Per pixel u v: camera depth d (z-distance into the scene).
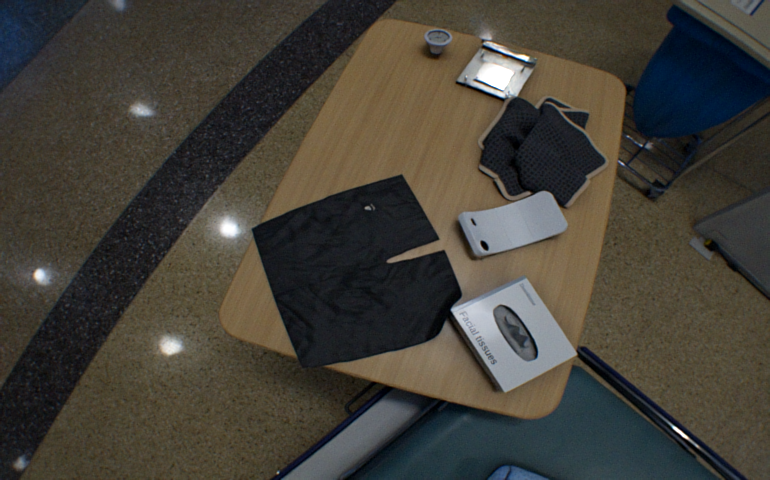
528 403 0.590
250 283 0.645
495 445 0.700
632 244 1.591
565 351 0.572
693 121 1.231
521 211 0.668
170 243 1.578
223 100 1.789
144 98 1.800
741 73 0.948
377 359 0.611
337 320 0.627
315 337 0.618
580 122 0.728
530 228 0.659
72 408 1.364
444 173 0.705
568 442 0.699
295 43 1.896
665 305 1.513
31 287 1.511
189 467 1.315
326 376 1.432
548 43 1.917
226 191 1.647
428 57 0.786
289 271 0.649
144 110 1.778
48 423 1.339
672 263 1.566
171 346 1.454
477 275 0.652
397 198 0.688
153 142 1.722
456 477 0.681
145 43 1.918
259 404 1.396
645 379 1.424
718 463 0.790
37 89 1.840
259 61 1.861
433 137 0.727
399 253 0.660
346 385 1.423
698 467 0.681
